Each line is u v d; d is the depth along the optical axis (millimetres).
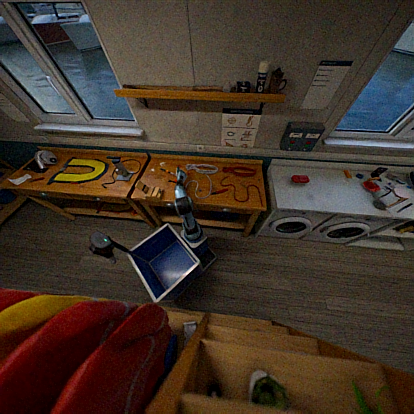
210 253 1850
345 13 820
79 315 540
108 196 1498
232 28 908
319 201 1413
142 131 1535
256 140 1518
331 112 1233
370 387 499
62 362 485
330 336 1532
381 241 2056
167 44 997
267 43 945
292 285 1800
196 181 1572
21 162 2219
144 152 1805
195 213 2143
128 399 561
